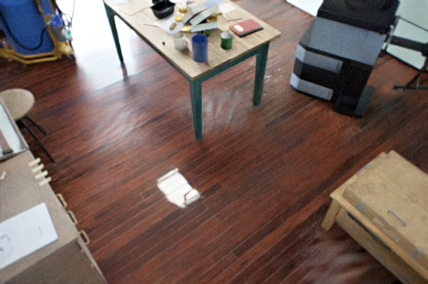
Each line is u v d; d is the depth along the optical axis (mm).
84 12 4212
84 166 2737
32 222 1589
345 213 2269
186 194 2564
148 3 2868
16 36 3312
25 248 1510
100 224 2417
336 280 2158
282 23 4012
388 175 2055
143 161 2762
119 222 2425
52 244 1530
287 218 2431
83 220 2437
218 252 2280
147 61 3584
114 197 2554
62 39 3356
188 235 2358
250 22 2636
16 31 3271
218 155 2793
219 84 3343
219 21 2682
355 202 2000
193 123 3020
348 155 2779
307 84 3126
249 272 2194
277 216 2442
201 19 2417
